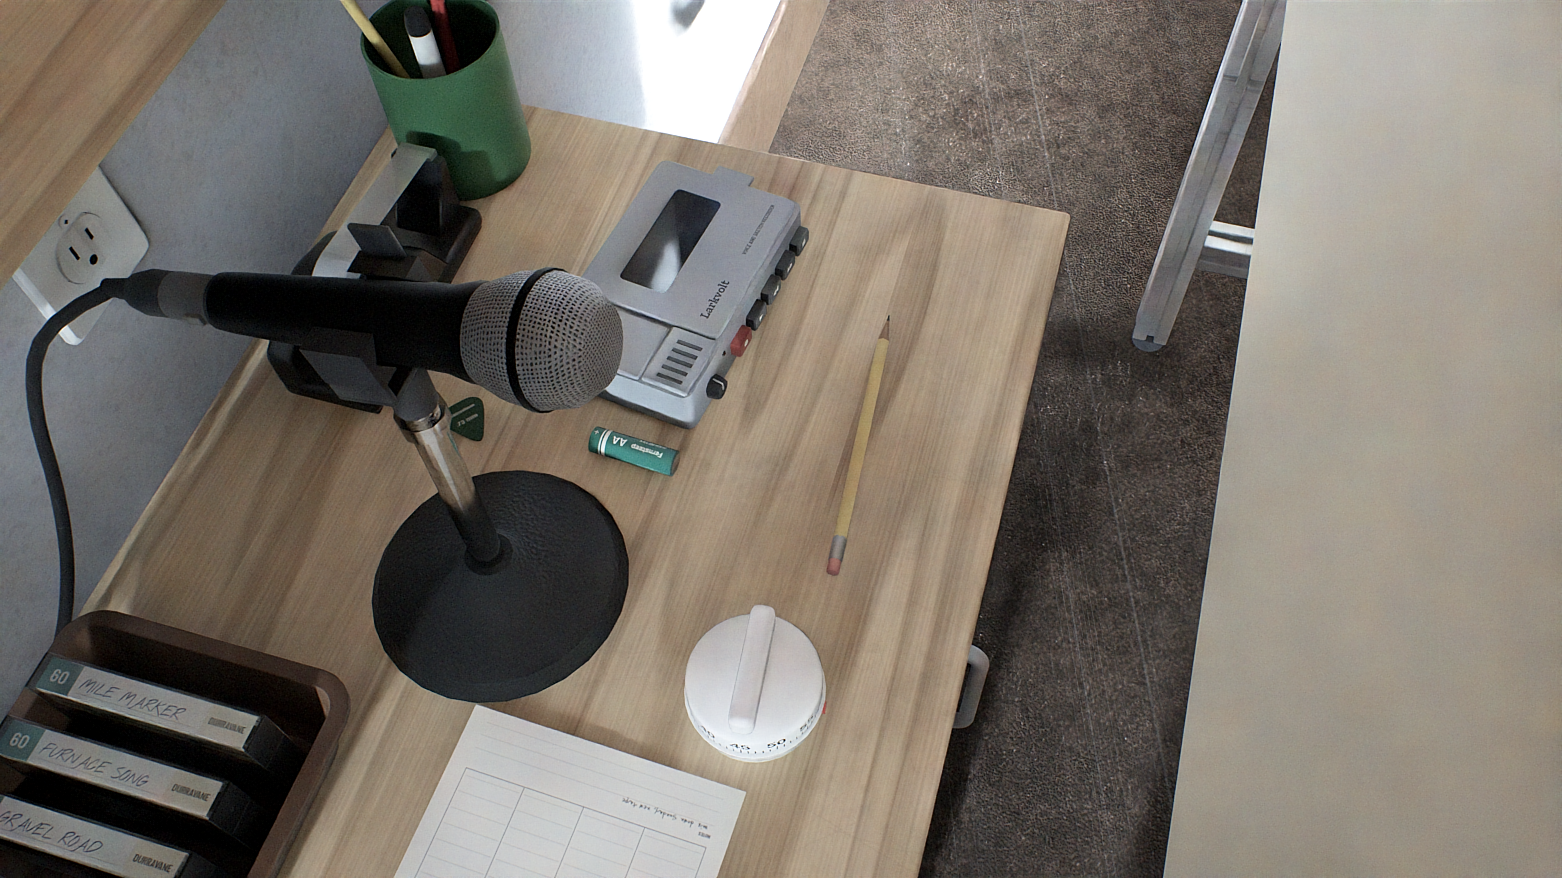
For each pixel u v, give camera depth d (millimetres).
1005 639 1506
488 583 636
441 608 640
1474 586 270
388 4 762
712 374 712
